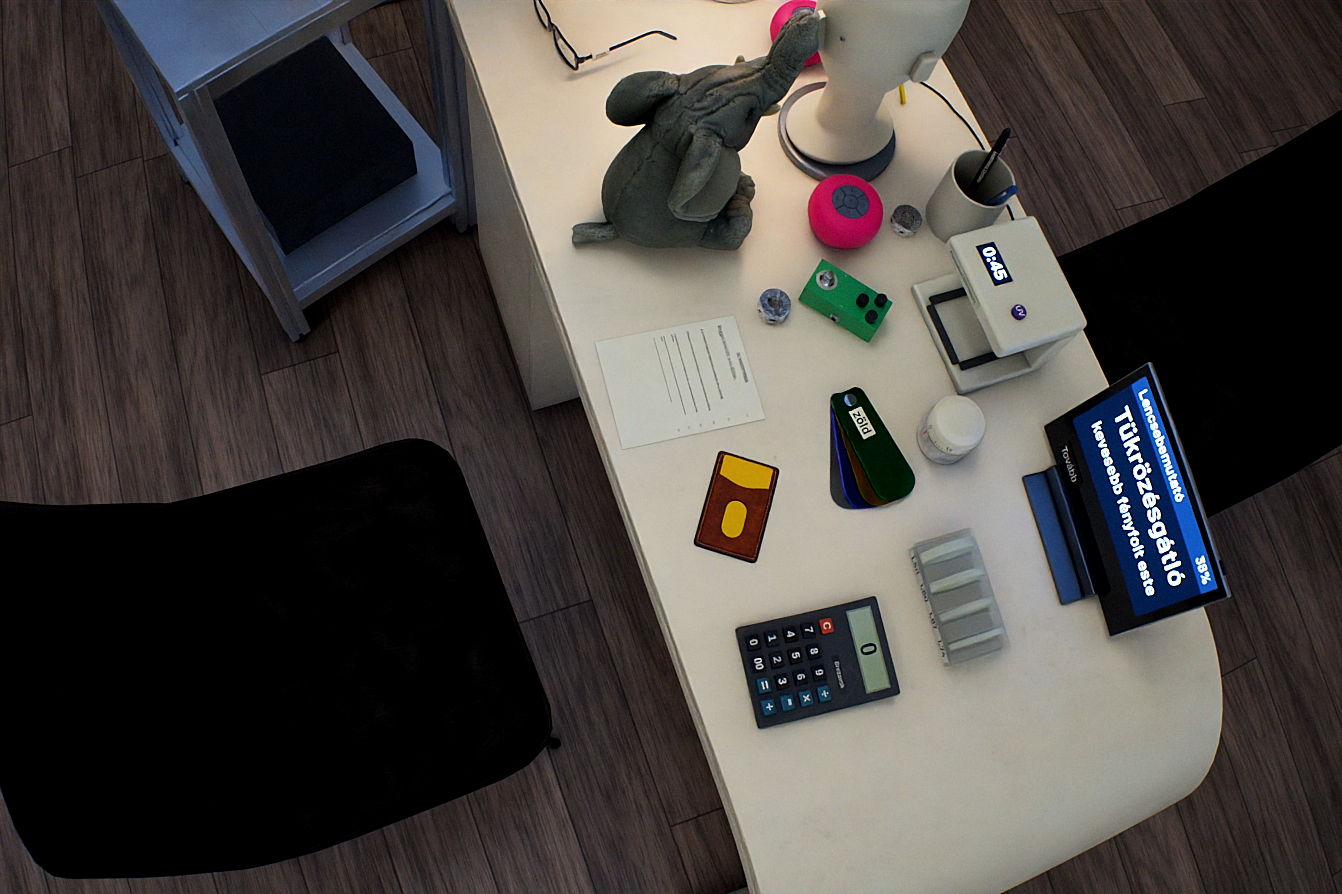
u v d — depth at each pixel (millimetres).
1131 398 1035
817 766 1034
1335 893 1755
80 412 1839
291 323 1838
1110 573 1084
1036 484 1143
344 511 1366
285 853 1191
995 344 1074
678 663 1089
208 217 1986
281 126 1779
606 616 1816
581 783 1724
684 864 1696
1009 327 1069
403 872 1650
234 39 1218
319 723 1288
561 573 1833
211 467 1832
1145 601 1039
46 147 2007
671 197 1046
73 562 1112
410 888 1642
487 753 1280
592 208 1209
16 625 964
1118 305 1579
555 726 1750
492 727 1291
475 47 1268
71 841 889
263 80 1807
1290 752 1841
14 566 1003
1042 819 1086
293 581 1339
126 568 1206
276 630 1322
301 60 1827
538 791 1713
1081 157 2229
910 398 1170
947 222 1205
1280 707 1868
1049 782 1075
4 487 1780
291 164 1756
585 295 1173
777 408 1151
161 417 1851
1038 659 1089
